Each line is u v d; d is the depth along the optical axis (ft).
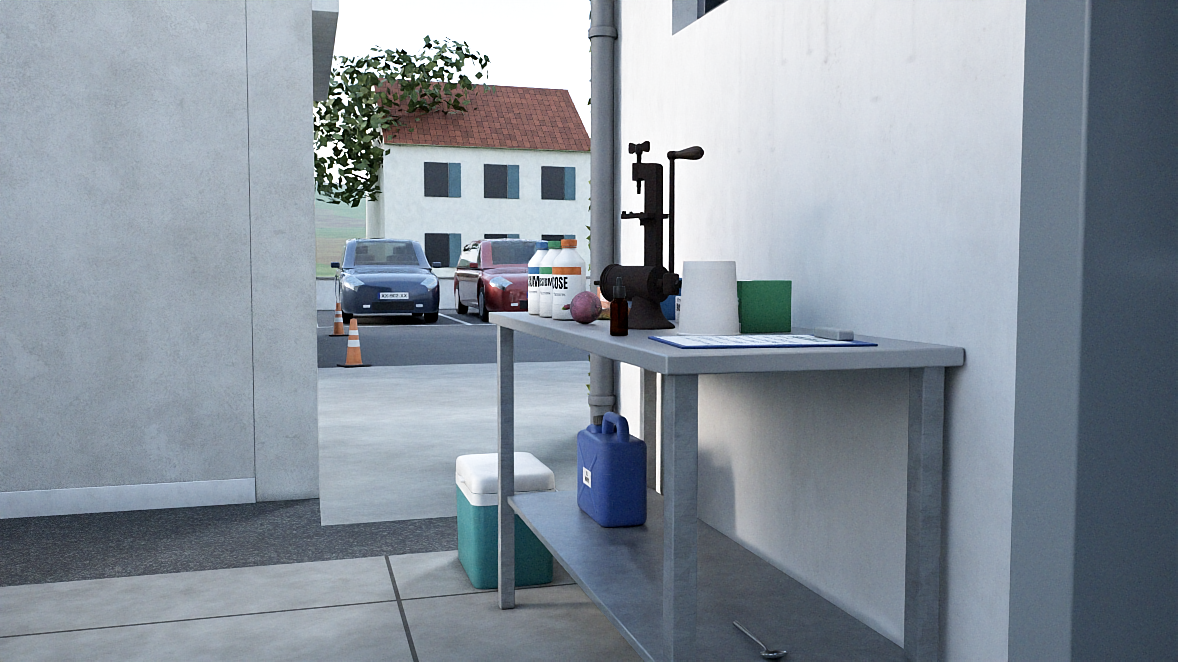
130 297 12.452
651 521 8.023
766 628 5.645
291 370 13.061
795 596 6.195
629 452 7.785
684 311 5.805
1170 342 1.289
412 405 22.190
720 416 8.039
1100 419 1.275
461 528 10.204
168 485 12.687
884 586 5.785
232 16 12.599
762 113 7.218
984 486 4.915
